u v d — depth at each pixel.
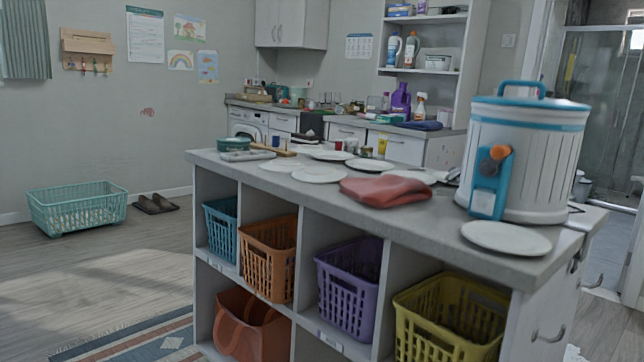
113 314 2.033
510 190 0.943
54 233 2.812
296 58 4.209
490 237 0.847
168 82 3.627
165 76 3.596
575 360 1.944
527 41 2.692
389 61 3.155
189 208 3.609
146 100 3.524
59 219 2.796
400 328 0.950
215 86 3.964
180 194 3.936
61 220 3.033
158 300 2.181
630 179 5.187
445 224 0.921
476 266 0.774
